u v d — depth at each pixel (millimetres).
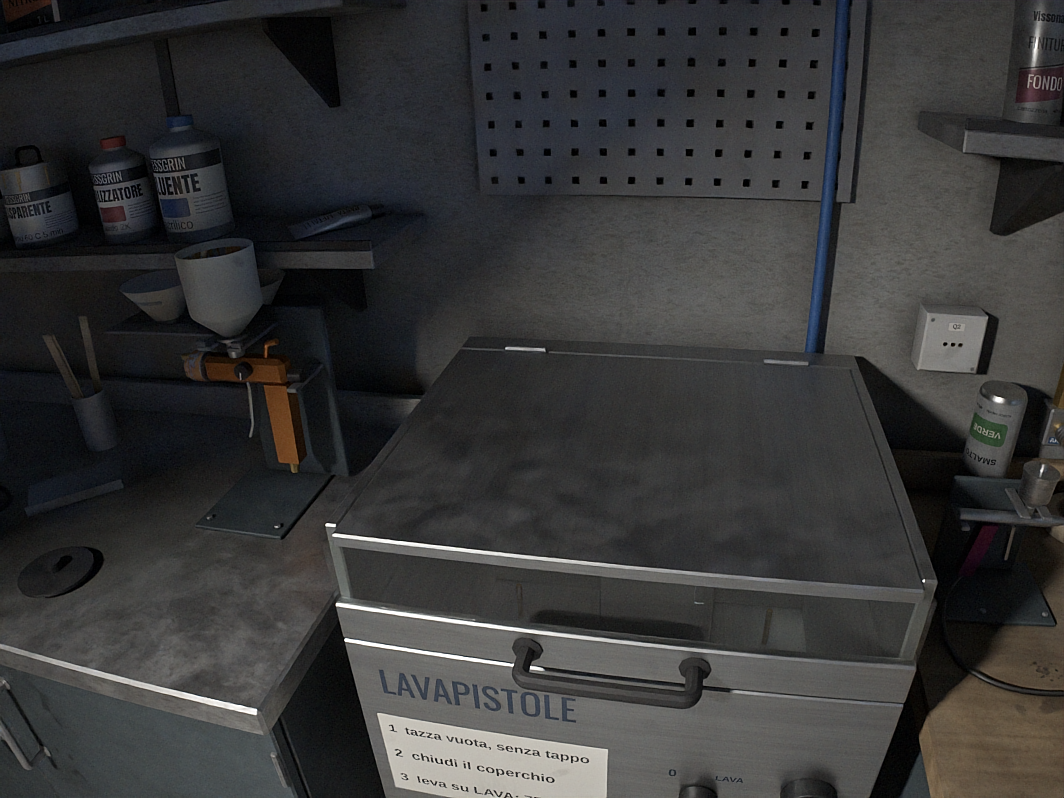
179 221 1002
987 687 735
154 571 918
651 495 731
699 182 964
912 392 1045
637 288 1068
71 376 1144
